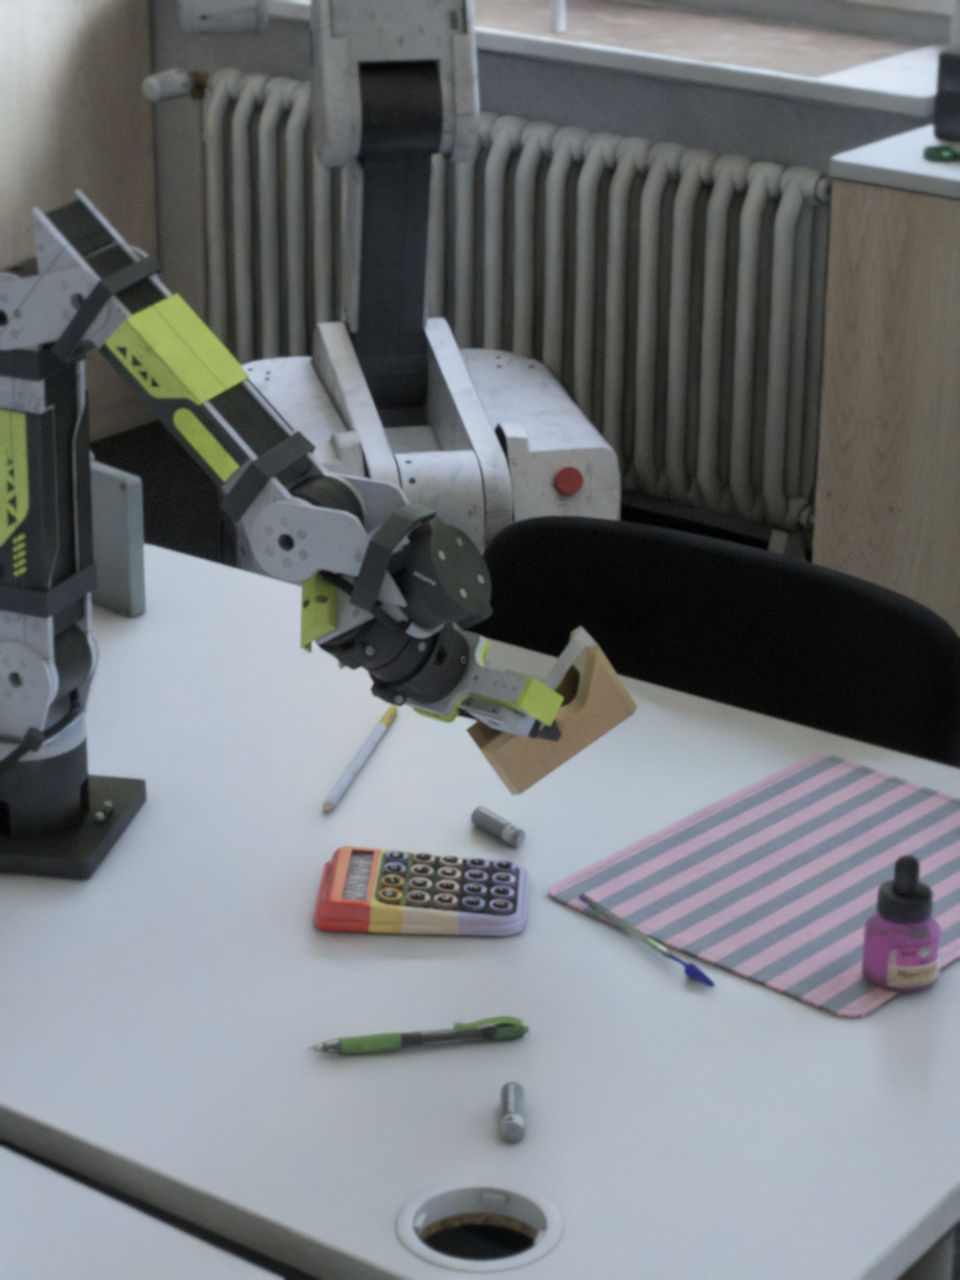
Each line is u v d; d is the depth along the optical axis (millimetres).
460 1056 1874
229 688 2425
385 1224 1696
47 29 5037
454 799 2229
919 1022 1919
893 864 2126
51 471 2031
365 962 1989
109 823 2148
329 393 4378
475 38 4182
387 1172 1748
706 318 4499
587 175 4572
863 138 4408
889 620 2358
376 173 4236
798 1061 1872
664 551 2494
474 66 4179
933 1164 1760
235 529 4288
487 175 4684
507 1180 1741
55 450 2041
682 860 2129
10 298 1980
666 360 4634
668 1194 1728
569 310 4720
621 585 2512
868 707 2368
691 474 4664
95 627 2547
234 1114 1807
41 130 5082
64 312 1966
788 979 1965
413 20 4161
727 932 2027
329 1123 1798
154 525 4952
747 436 4528
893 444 4009
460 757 2301
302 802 2222
